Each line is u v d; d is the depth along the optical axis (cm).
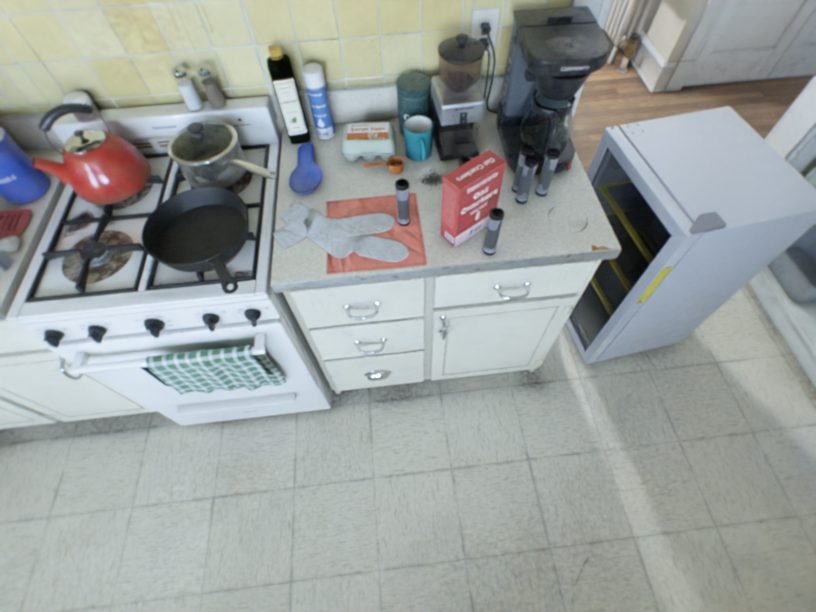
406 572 148.1
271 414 171.7
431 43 118.0
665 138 135.5
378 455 169.0
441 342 142.8
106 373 125.0
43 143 128.4
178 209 111.0
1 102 118.7
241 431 175.1
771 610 140.5
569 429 172.8
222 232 108.2
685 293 145.8
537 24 101.0
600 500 158.8
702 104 283.0
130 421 178.2
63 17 103.4
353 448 170.6
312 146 125.6
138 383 133.0
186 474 166.7
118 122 119.8
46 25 104.4
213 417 167.3
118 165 111.1
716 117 140.4
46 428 177.3
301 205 114.7
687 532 152.8
